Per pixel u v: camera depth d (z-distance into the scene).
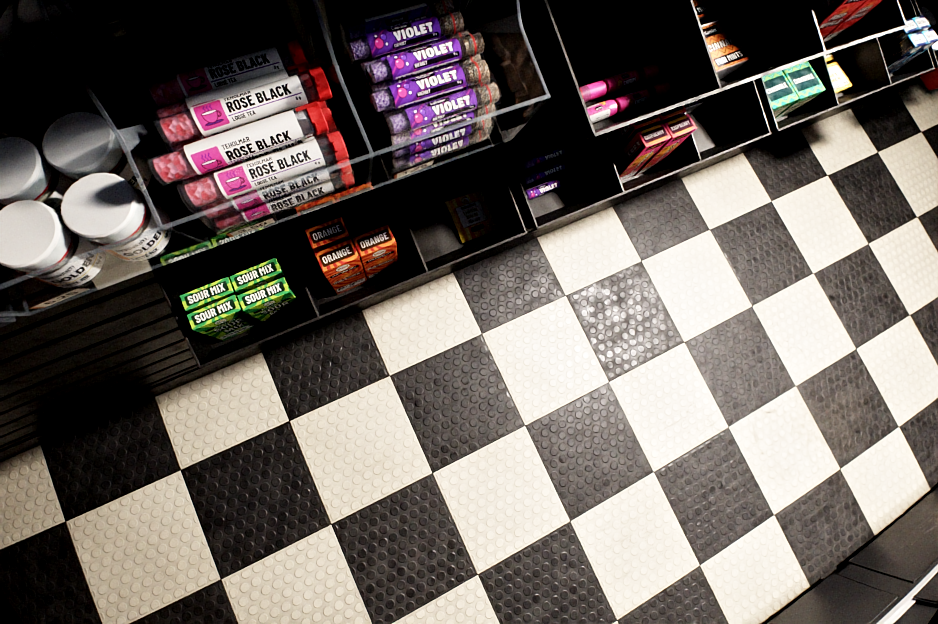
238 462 1.183
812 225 1.620
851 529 1.392
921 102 1.851
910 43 0.740
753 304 1.513
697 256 1.520
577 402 1.352
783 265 1.564
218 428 1.193
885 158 1.746
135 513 1.121
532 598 1.216
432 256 0.642
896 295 1.611
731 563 1.315
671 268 1.496
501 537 1.239
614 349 1.405
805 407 1.459
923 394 1.539
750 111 0.721
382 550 1.188
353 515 1.196
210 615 1.098
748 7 0.502
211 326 0.508
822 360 1.506
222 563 1.127
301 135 0.306
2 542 1.056
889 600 1.109
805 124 1.667
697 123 0.762
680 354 1.434
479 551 1.223
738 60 0.479
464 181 0.674
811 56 0.444
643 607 1.252
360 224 0.637
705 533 1.323
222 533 1.141
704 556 1.308
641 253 1.491
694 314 1.472
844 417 1.473
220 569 1.123
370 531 1.194
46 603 1.045
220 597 1.110
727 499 1.355
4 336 0.583
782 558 1.340
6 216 0.286
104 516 1.109
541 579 1.230
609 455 1.332
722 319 1.483
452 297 1.365
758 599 1.303
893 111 1.810
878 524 1.409
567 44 0.475
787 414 1.444
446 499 1.240
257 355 1.248
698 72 0.432
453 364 1.322
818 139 1.712
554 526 1.265
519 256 1.425
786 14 0.468
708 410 1.407
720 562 1.311
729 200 1.589
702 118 0.765
